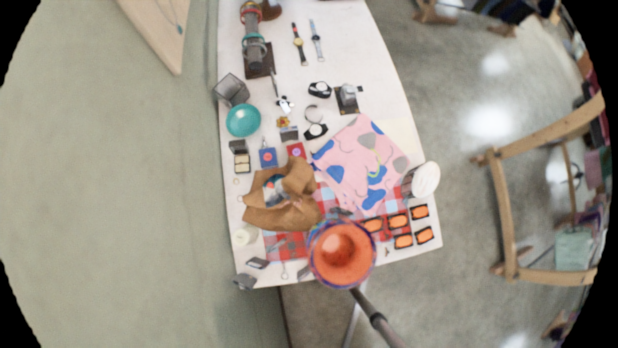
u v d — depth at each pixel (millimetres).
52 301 88
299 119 709
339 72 746
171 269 306
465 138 1595
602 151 685
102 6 172
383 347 1287
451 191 1509
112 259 190
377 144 688
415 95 1662
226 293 506
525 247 1400
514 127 1630
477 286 1358
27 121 91
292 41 774
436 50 1771
